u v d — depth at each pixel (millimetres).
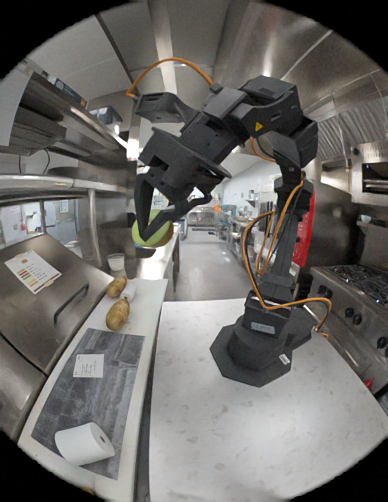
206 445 115
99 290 568
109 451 73
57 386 170
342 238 1007
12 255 329
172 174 85
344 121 651
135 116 1035
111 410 171
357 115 457
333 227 969
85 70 379
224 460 84
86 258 999
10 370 101
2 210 1240
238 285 2548
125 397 210
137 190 124
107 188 872
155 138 77
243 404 191
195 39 284
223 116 88
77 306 429
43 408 98
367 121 411
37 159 1615
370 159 486
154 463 74
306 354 279
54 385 168
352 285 633
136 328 428
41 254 467
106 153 1057
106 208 1228
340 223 961
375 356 301
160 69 571
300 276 1090
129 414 174
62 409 124
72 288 474
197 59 483
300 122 105
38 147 418
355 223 967
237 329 300
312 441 73
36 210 5219
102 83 627
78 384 202
